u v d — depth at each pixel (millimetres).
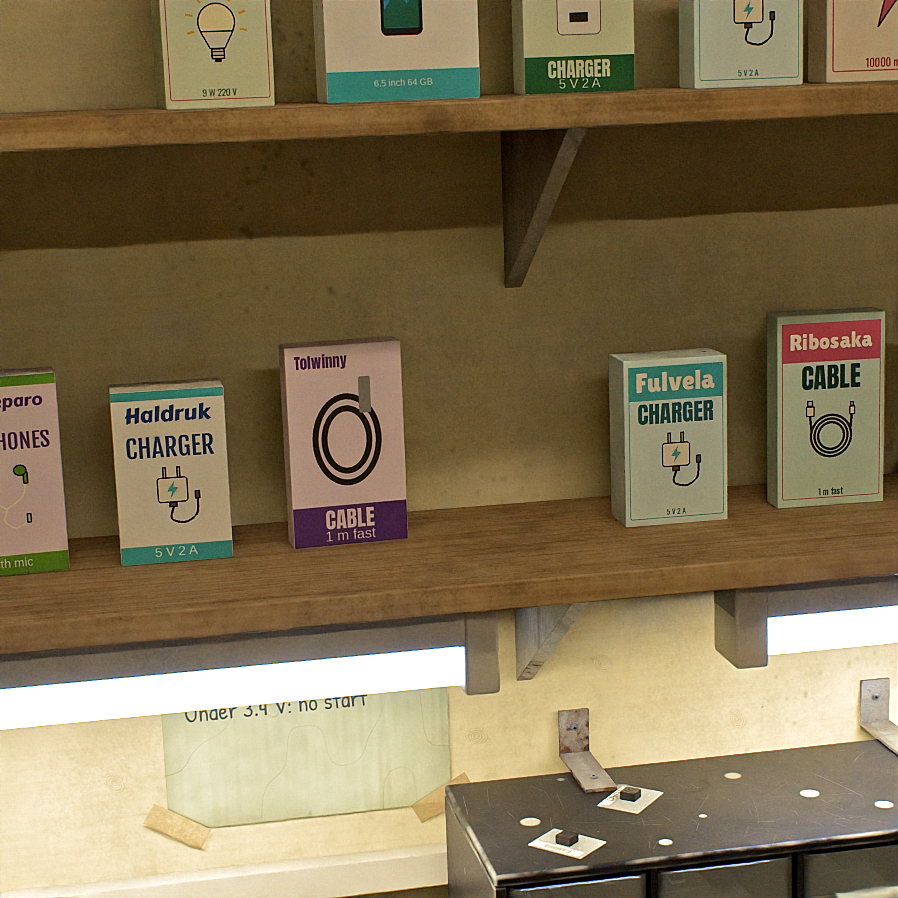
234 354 1262
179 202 1236
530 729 1354
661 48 1279
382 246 1268
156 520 1182
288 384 1188
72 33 1203
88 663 1098
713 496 1242
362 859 1330
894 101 1108
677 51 1281
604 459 1327
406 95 1121
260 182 1244
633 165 1290
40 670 1093
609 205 1293
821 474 1271
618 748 1370
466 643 1140
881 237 1335
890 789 1278
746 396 1338
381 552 1195
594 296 1303
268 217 1249
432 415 1296
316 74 1160
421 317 1282
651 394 1220
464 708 1341
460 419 1301
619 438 1234
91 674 1099
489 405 1303
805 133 1310
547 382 1308
